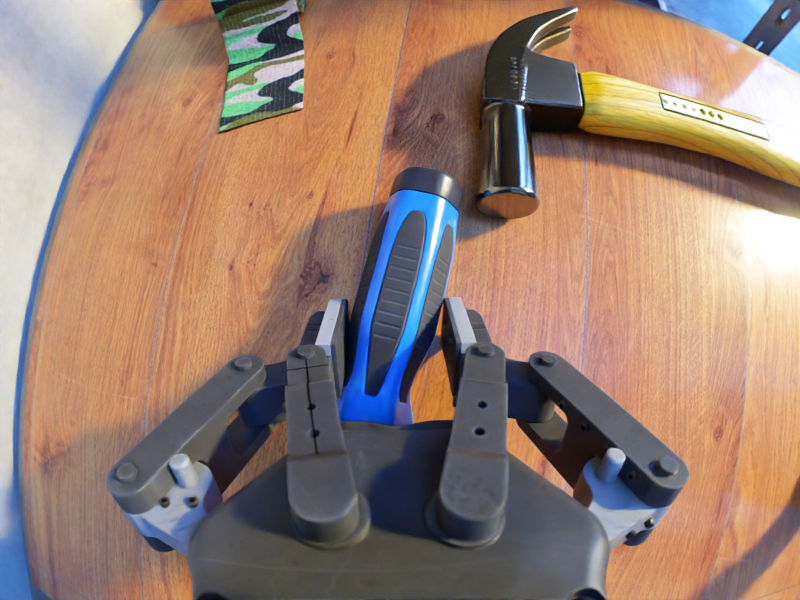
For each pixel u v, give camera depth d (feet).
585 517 0.211
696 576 0.446
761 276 0.526
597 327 0.537
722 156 0.522
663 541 0.467
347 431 0.293
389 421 0.438
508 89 0.522
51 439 0.565
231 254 0.597
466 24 0.653
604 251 0.556
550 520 0.213
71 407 0.573
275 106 0.639
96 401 0.571
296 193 0.607
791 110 0.581
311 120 0.631
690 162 0.573
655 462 0.239
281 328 0.570
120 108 0.687
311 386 0.310
